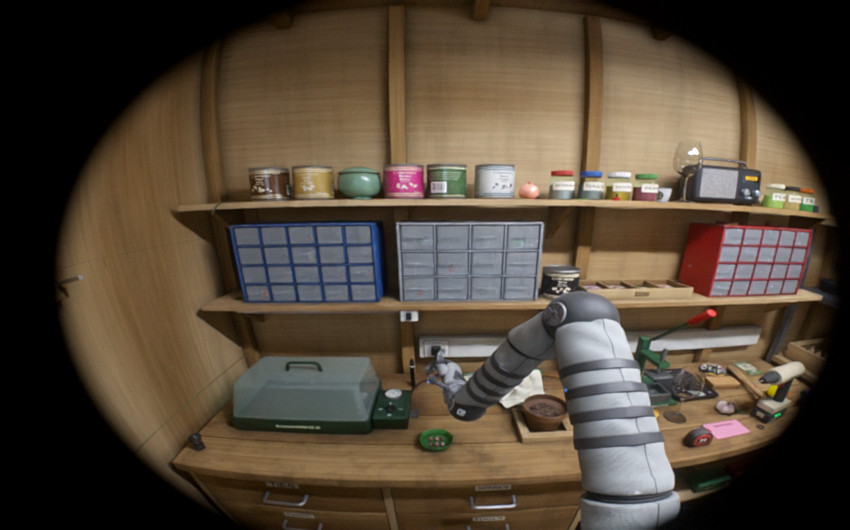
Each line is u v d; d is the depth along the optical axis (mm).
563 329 439
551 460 791
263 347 1253
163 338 824
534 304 961
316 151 1020
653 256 1171
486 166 877
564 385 408
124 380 672
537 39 918
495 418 978
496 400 613
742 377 1090
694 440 782
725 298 998
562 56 938
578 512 853
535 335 500
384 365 1293
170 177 844
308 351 1263
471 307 958
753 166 1027
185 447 784
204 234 1011
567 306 449
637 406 344
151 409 741
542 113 1000
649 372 1026
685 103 989
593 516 289
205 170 989
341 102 972
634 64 945
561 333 439
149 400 741
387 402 983
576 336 422
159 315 815
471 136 1020
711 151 1046
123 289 699
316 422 876
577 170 1063
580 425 360
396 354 1277
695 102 988
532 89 974
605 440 328
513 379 569
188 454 758
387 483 733
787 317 1210
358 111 983
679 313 1255
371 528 854
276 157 1022
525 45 925
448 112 993
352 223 901
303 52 911
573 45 925
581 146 1037
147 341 766
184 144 883
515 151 1039
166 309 843
